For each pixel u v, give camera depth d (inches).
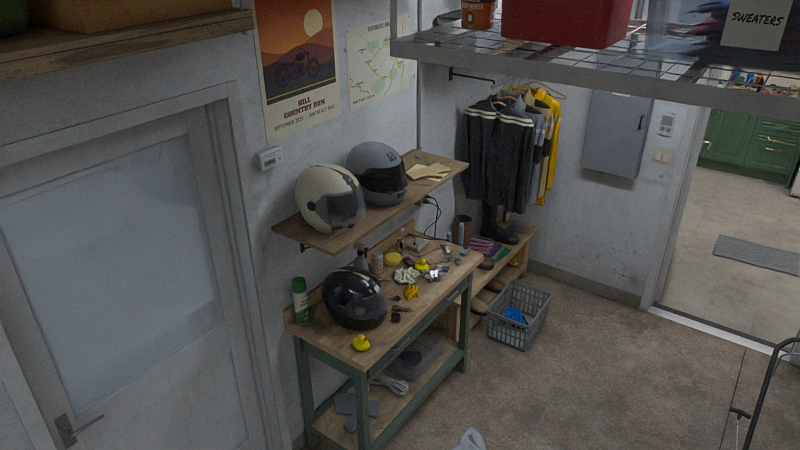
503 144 133.07
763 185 236.40
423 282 117.79
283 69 88.83
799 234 201.21
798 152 225.87
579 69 57.96
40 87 61.18
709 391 136.89
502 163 135.12
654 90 54.46
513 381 140.41
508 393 136.98
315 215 92.37
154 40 55.43
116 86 67.96
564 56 148.84
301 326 105.79
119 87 68.29
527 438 125.35
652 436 125.49
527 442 124.42
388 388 128.35
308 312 106.05
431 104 128.26
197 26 58.89
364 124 109.96
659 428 127.38
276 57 86.98
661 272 163.09
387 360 107.11
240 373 106.90
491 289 163.65
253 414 113.52
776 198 225.88
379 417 121.08
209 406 103.30
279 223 97.52
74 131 64.94
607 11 64.59
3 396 67.18
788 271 180.39
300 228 95.93
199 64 76.41
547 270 179.18
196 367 97.23
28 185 66.94
